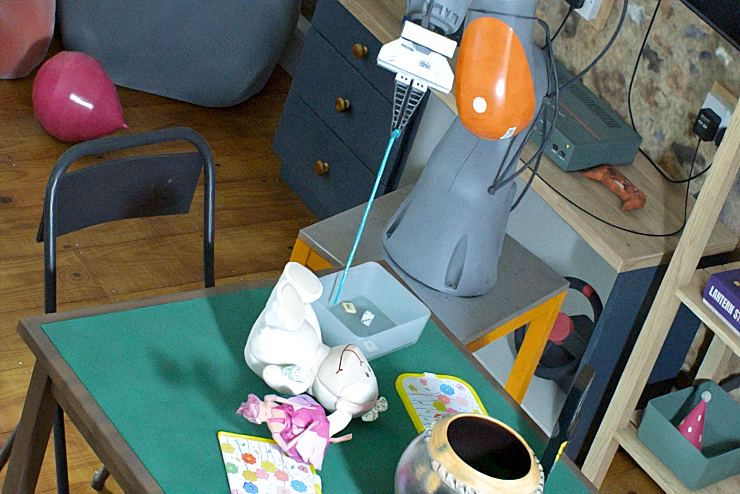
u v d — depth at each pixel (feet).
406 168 16.210
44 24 17.150
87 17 17.340
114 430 9.792
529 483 9.612
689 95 15.801
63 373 10.001
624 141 15.467
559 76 15.955
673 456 14.727
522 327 15.720
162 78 17.626
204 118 17.883
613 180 15.186
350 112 16.507
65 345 10.179
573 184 15.091
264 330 10.366
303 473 10.019
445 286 12.653
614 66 16.351
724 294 14.199
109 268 15.481
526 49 12.084
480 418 9.906
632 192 15.143
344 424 10.380
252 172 17.435
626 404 14.841
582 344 15.416
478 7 12.086
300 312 10.304
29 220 15.599
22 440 10.494
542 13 16.880
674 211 15.354
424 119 16.019
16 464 10.561
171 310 10.771
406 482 9.634
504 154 12.582
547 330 13.455
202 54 17.495
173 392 10.201
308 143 16.928
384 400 10.592
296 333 10.428
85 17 17.356
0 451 12.084
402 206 12.857
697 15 15.074
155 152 17.110
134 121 17.395
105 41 17.345
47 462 13.392
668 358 15.704
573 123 15.358
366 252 12.709
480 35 12.057
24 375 14.042
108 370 10.146
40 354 10.108
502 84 12.024
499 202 12.603
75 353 10.157
